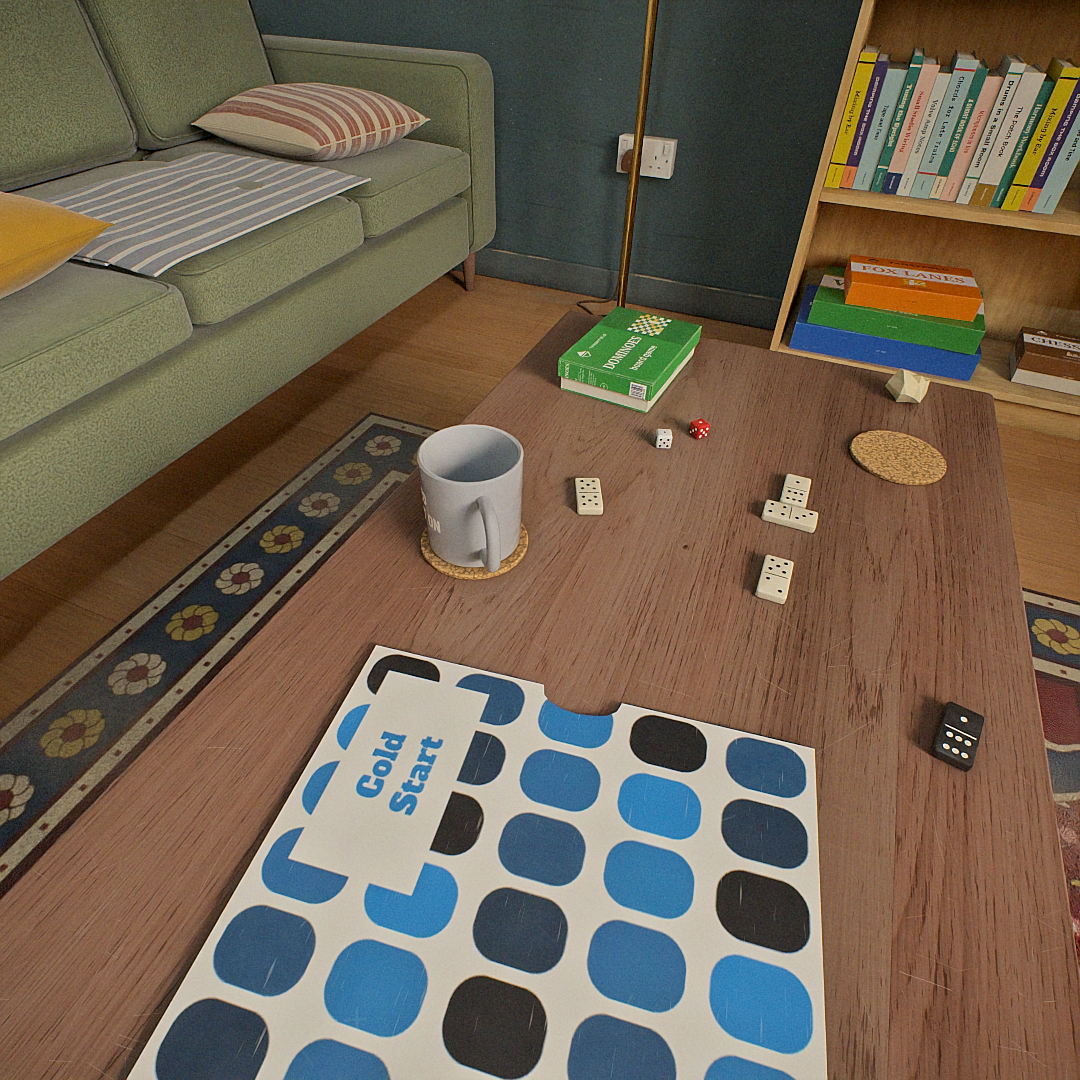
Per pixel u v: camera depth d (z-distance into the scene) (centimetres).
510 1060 32.4
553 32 171.6
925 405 79.8
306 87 156.3
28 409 88.9
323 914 36.9
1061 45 136.1
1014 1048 33.5
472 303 203.3
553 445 71.9
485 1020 33.5
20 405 87.8
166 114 154.4
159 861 39.3
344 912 37.0
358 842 39.9
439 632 52.5
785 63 157.1
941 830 41.7
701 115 169.9
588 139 183.5
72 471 100.1
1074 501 137.6
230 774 43.4
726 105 166.6
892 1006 34.7
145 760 43.9
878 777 44.2
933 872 39.8
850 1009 34.6
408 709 46.7
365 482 136.0
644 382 74.5
